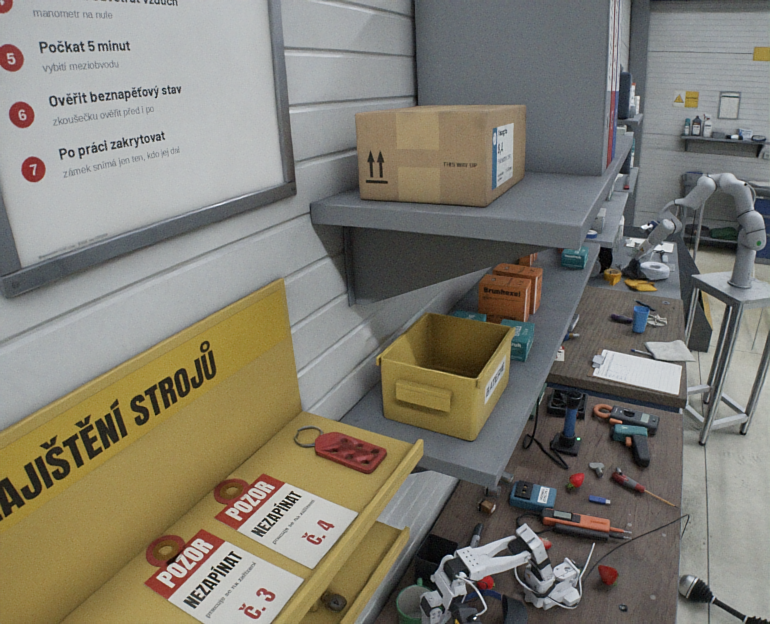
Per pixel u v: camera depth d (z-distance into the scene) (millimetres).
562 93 668
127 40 345
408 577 1061
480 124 490
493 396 715
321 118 584
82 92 323
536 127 704
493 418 713
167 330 437
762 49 4824
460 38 705
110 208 363
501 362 722
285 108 512
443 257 619
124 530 409
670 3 5105
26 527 327
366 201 579
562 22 630
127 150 366
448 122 504
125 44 344
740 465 2423
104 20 325
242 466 537
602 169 688
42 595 341
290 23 506
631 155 2909
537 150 717
